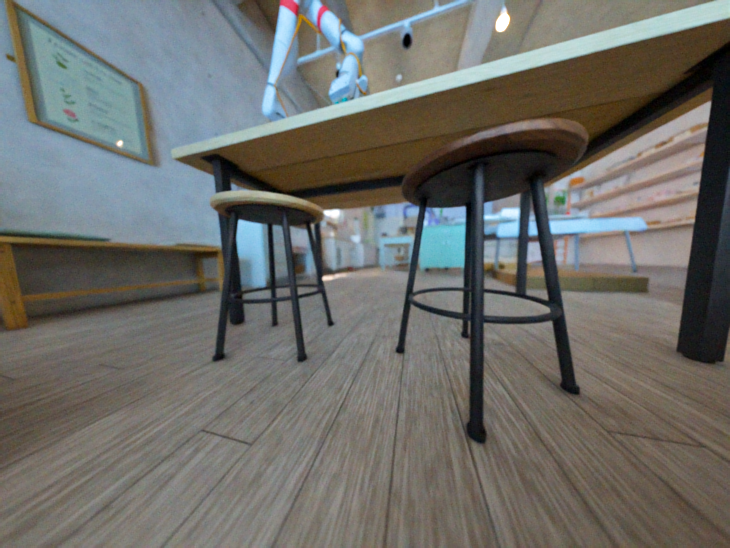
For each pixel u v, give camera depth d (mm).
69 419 300
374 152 667
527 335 563
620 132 547
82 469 225
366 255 5941
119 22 1262
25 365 476
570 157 267
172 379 398
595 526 165
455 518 173
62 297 1049
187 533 168
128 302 1287
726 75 362
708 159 385
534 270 1839
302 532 167
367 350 500
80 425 288
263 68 2484
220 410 309
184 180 1614
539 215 321
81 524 176
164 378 402
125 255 1280
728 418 266
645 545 153
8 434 276
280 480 207
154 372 426
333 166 757
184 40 1623
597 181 3765
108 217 1210
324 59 2938
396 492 193
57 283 1034
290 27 680
